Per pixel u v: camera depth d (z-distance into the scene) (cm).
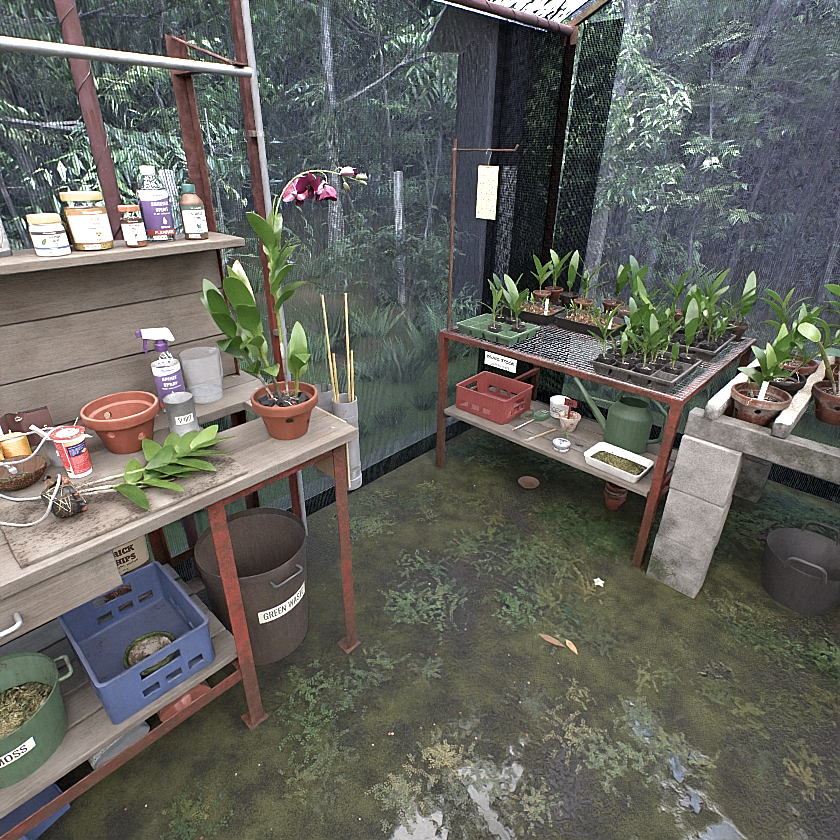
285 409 133.4
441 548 230.6
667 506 201.0
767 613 200.0
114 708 129.6
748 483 261.8
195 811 139.1
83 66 134.5
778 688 172.3
